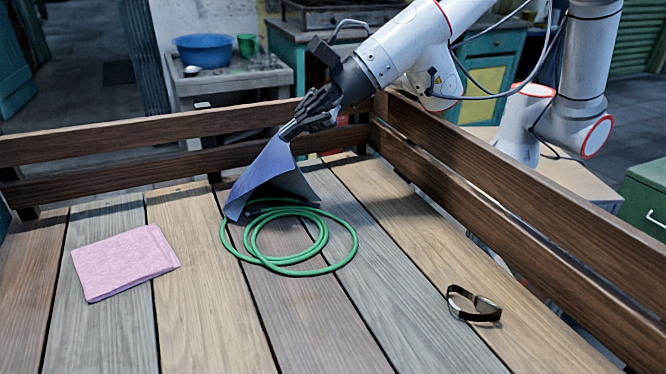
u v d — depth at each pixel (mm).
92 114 3048
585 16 731
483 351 482
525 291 569
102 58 4453
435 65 606
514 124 1039
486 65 2570
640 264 424
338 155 917
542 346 491
